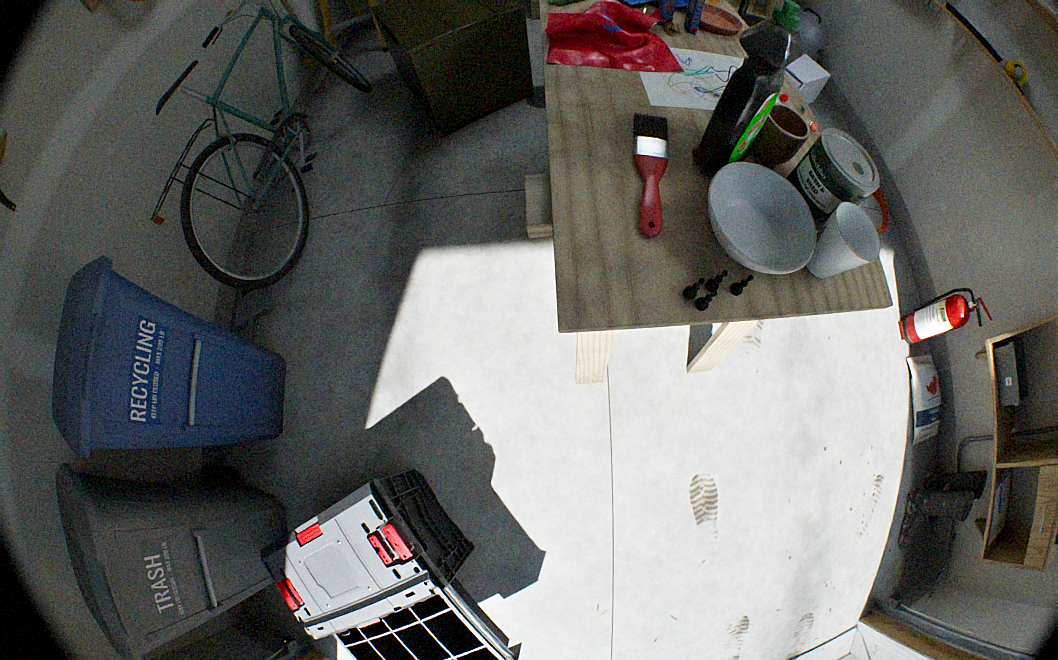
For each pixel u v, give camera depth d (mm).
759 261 390
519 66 1290
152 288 737
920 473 852
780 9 206
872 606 681
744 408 1035
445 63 1090
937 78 637
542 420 1061
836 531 851
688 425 1032
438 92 1197
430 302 1193
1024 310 420
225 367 790
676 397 1061
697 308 383
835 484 913
